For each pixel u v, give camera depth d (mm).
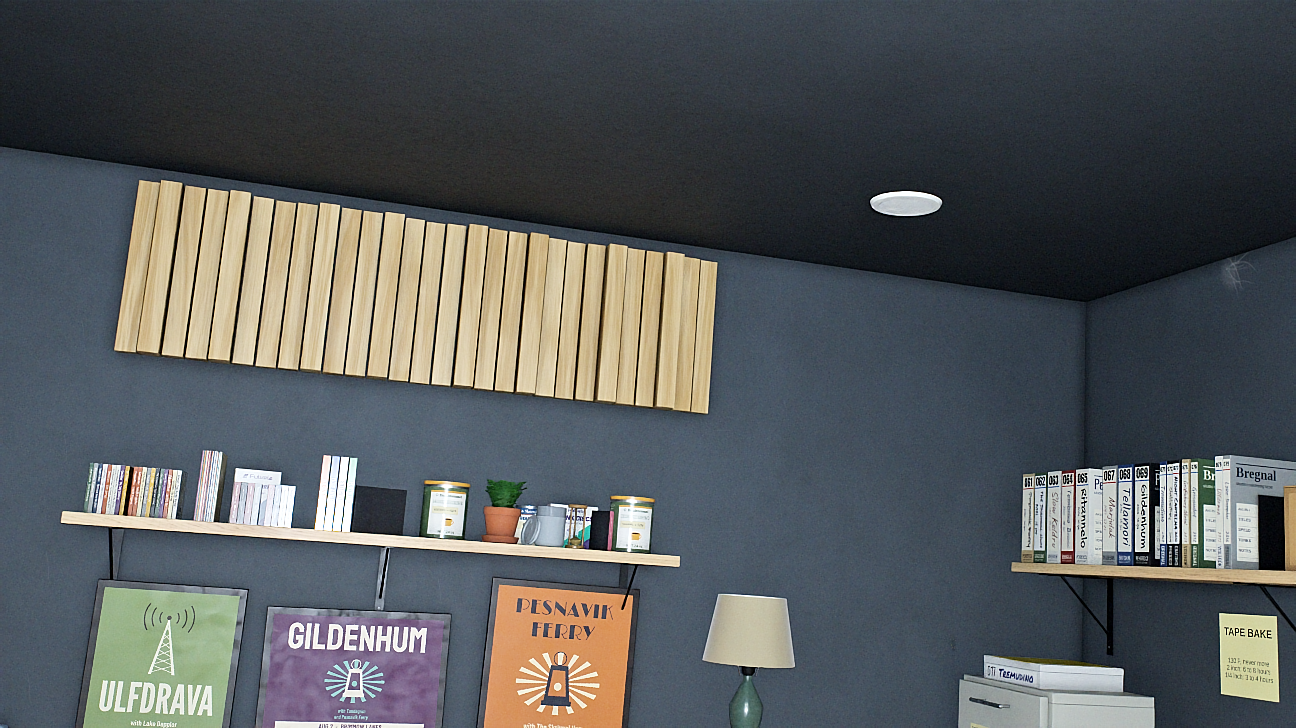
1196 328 3562
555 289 3564
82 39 2486
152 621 3160
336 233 3380
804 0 2095
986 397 3955
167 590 3181
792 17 2162
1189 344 3584
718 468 3666
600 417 3588
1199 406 3513
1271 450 3224
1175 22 2079
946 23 2143
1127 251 3474
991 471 3921
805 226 3453
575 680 3439
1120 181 2893
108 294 3261
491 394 3508
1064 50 2216
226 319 3265
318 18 2306
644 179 3133
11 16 2397
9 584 3096
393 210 3507
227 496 3271
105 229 3283
